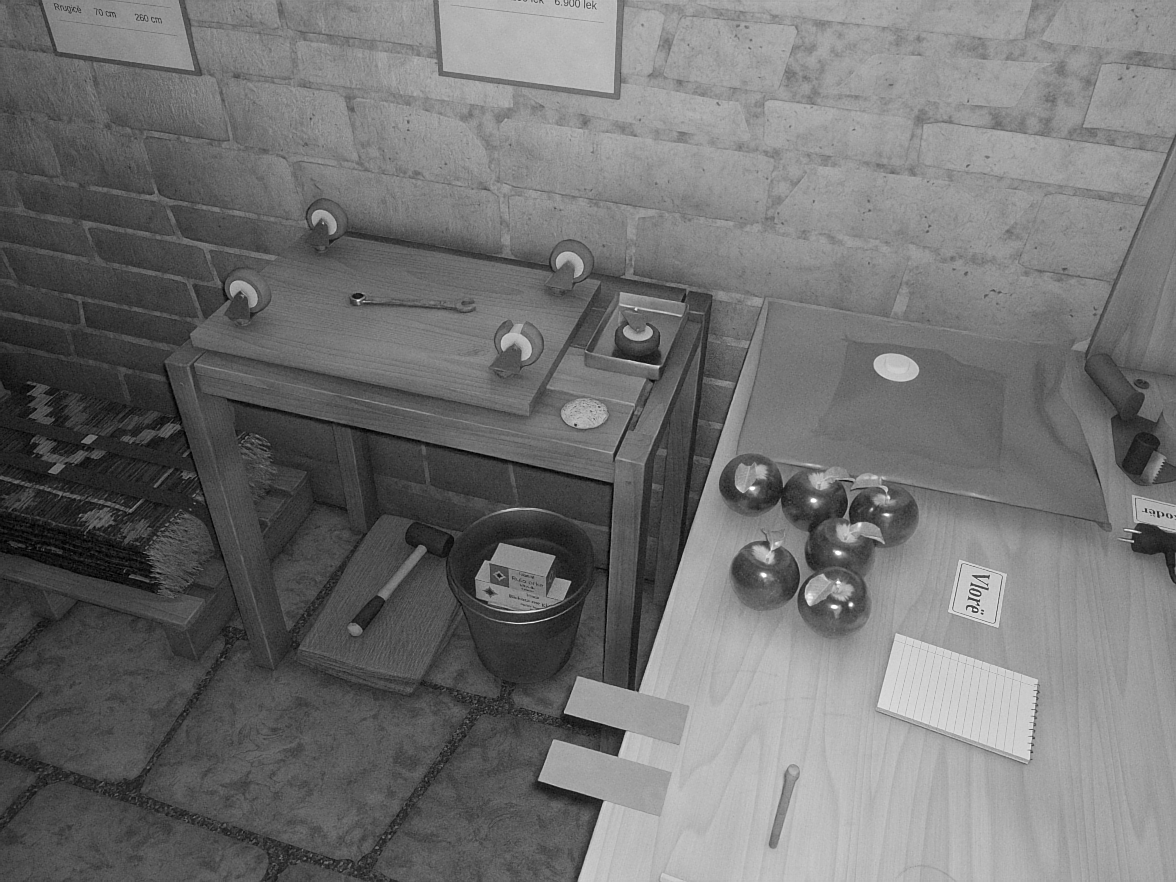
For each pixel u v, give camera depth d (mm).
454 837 1797
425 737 1957
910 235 1609
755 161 1611
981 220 1560
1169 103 1381
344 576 2192
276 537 2299
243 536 1845
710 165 1637
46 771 1887
